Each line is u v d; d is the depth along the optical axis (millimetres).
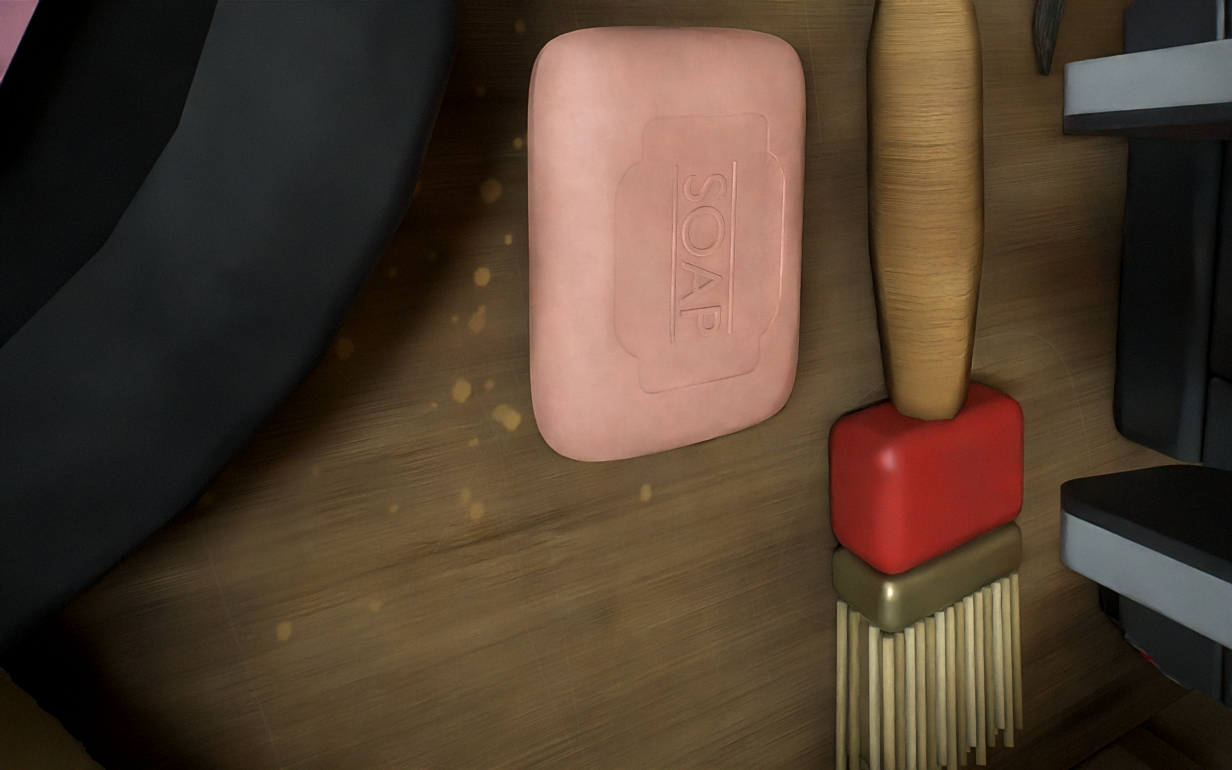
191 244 137
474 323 206
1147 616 88
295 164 141
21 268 127
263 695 191
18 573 129
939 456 249
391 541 202
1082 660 344
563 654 228
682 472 240
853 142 258
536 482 219
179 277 136
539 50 207
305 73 141
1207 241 299
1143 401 320
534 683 224
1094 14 306
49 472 129
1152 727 428
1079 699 345
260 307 141
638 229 195
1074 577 335
